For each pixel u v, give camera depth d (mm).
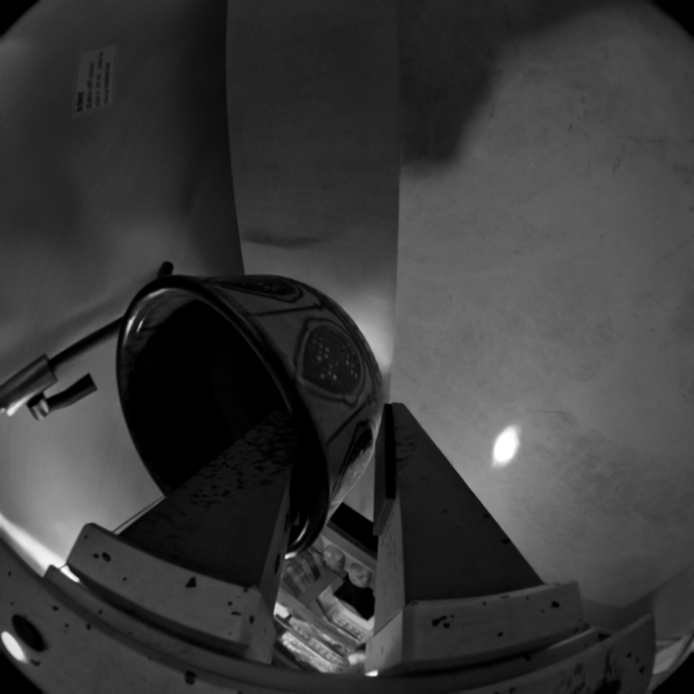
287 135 184
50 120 124
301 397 65
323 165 179
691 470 90
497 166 117
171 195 252
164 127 215
